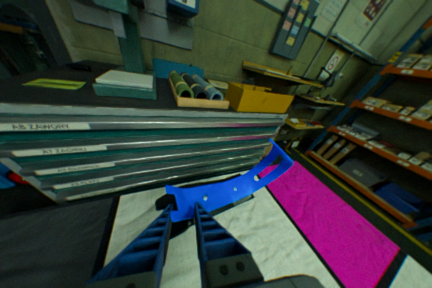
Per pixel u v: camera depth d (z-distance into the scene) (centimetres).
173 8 60.6
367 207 143.2
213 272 5.9
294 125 158.4
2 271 22.0
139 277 5.5
